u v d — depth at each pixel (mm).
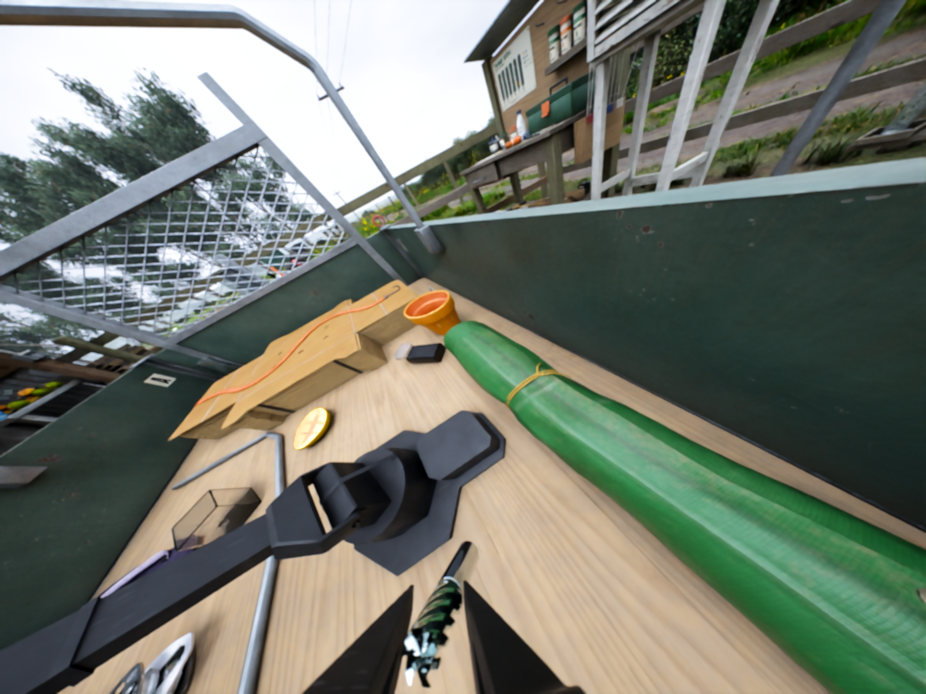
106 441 581
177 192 23404
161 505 546
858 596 104
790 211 91
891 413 118
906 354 98
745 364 160
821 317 110
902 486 144
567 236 192
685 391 237
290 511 207
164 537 459
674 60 4665
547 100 1192
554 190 1403
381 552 273
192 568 163
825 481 189
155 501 568
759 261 111
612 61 1087
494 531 251
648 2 697
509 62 1427
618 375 326
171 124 21933
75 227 549
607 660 167
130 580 401
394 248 912
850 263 90
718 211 108
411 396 472
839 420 141
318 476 259
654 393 289
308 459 457
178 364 863
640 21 733
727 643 154
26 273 24420
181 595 149
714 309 146
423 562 256
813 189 84
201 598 156
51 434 525
